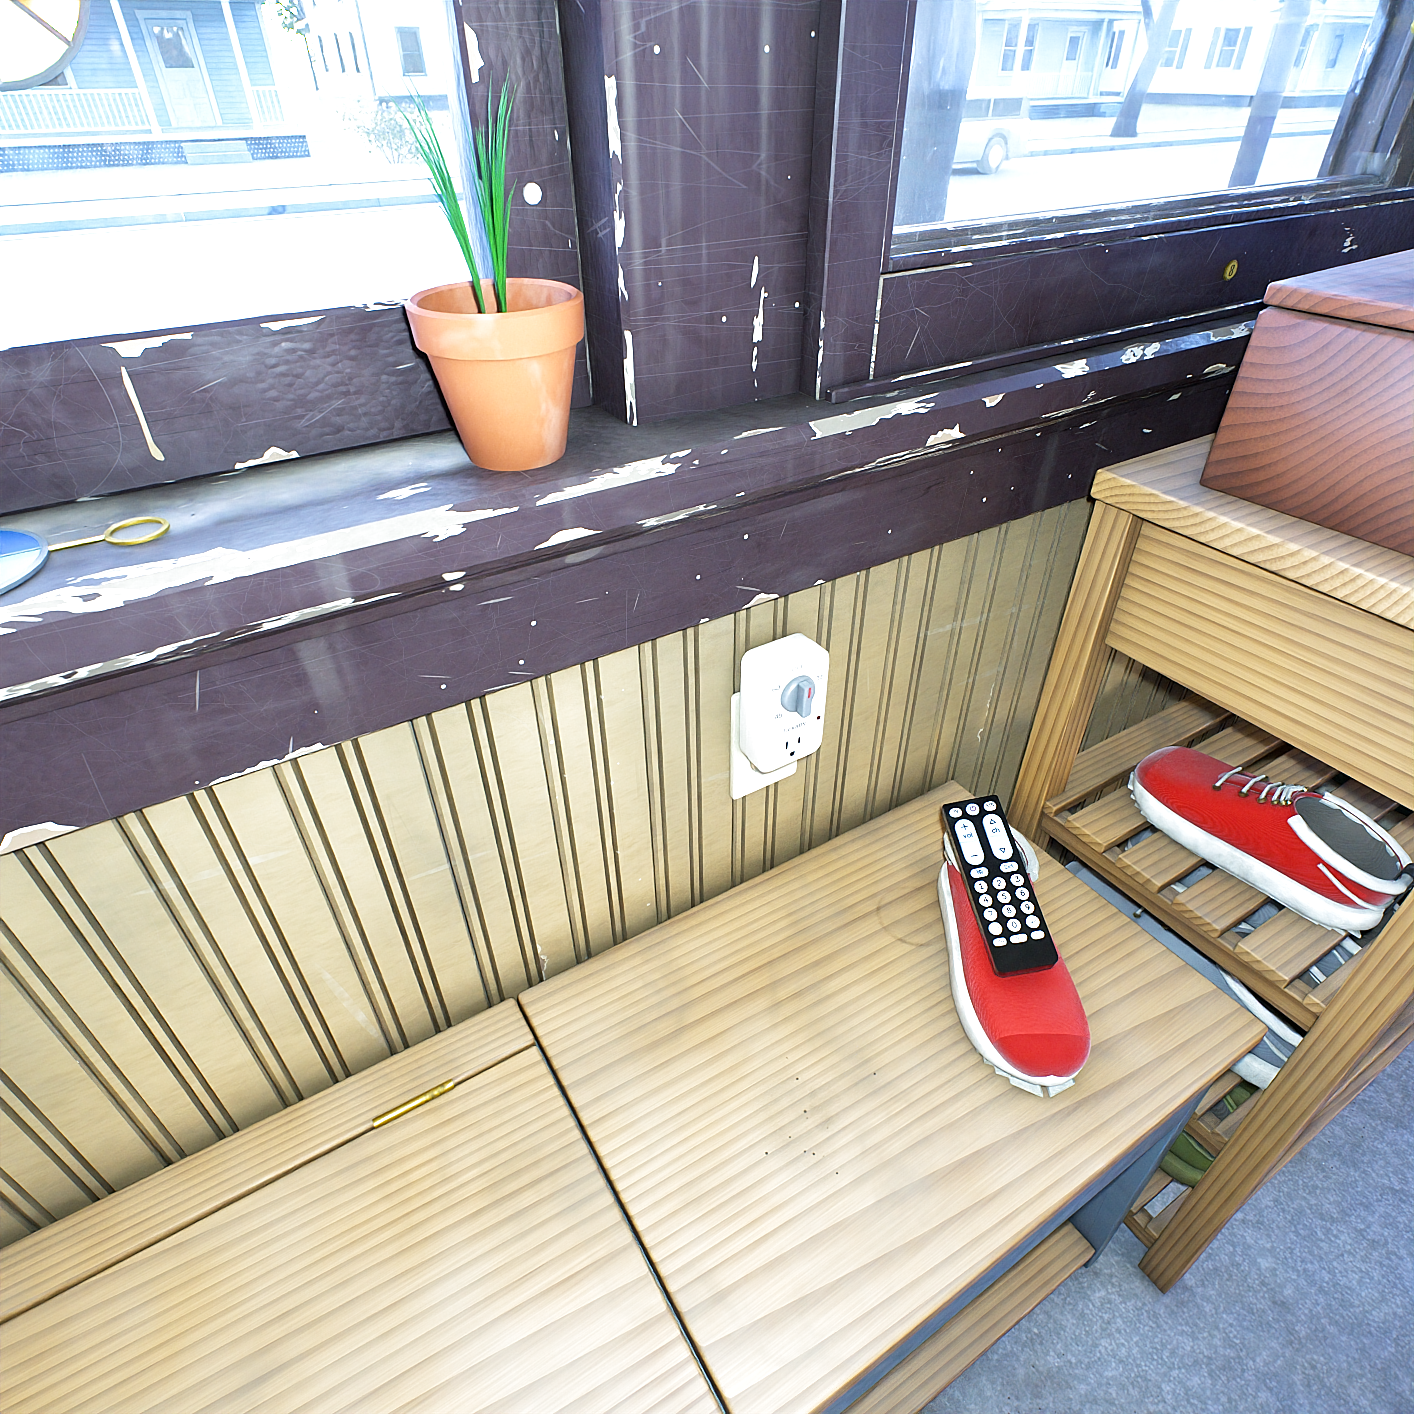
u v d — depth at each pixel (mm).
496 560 456
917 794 943
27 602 357
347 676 488
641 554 554
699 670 664
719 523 568
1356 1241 997
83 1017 531
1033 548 824
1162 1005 713
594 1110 644
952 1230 577
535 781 632
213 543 399
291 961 599
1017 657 907
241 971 578
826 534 635
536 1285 552
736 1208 589
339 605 425
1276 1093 739
